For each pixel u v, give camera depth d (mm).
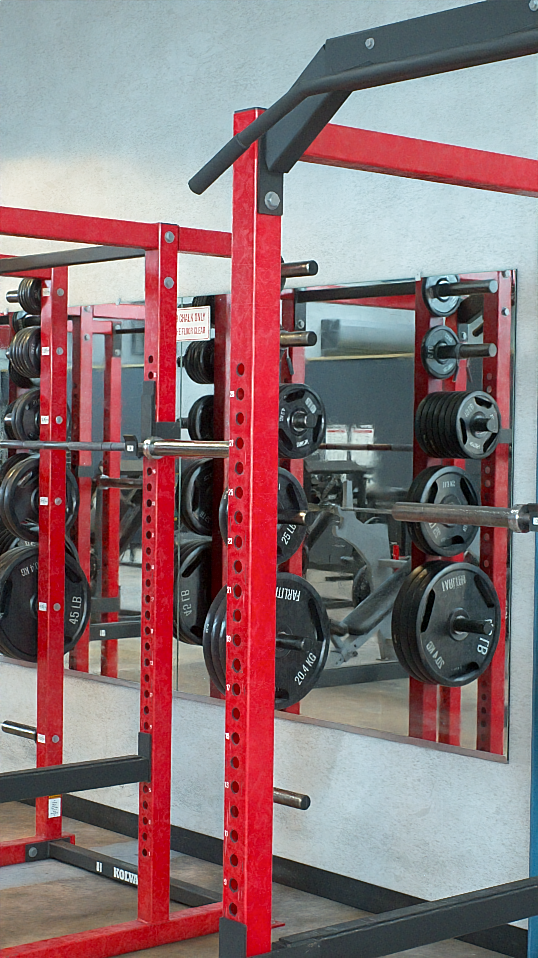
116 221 5295
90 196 7159
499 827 5466
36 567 6632
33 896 6053
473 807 5550
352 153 3663
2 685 7700
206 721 6593
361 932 3765
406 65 3016
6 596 6597
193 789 6657
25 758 7560
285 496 5672
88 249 5733
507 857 5441
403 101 5772
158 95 6801
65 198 7299
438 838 5669
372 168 3743
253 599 3516
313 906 5975
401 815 5798
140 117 6892
